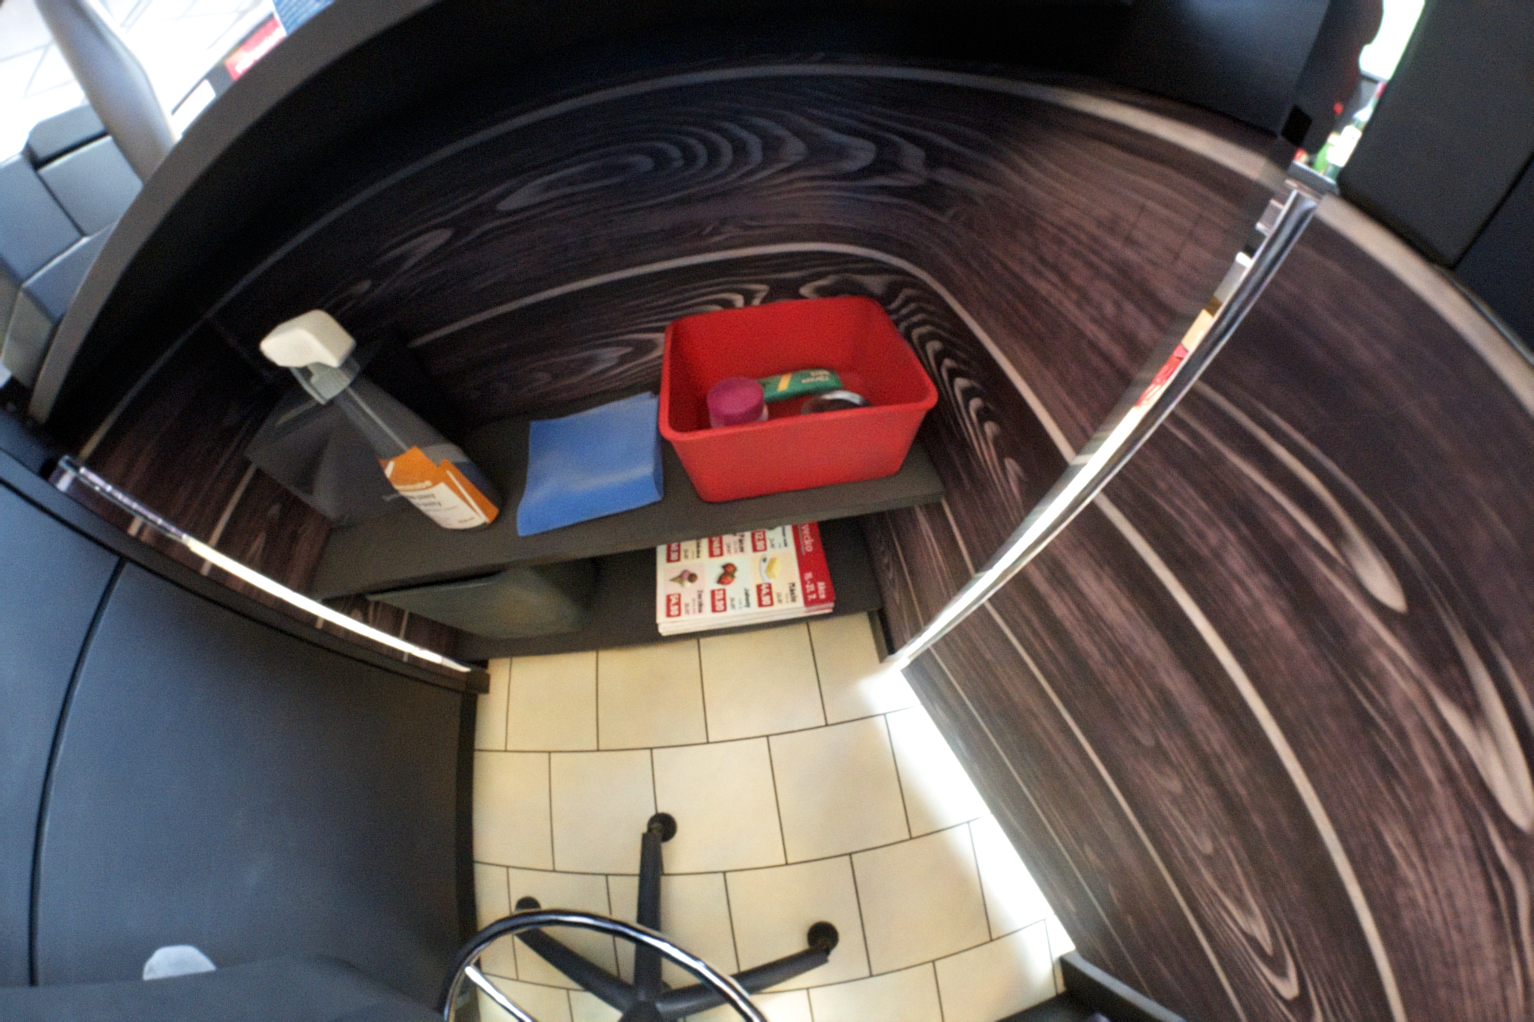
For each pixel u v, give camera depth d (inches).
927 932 17.03
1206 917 5.38
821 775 23.02
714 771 23.48
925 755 23.09
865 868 19.68
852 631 27.94
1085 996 11.26
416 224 9.35
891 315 14.73
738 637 28.21
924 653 19.19
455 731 21.55
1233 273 32.57
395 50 2.42
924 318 13.15
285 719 10.14
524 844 20.56
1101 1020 9.70
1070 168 5.10
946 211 9.69
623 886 19.45
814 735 24.40
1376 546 2.14
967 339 10.89
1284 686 3.79
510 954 16.19
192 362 7.01
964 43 5.60
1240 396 3.64
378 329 12.02
